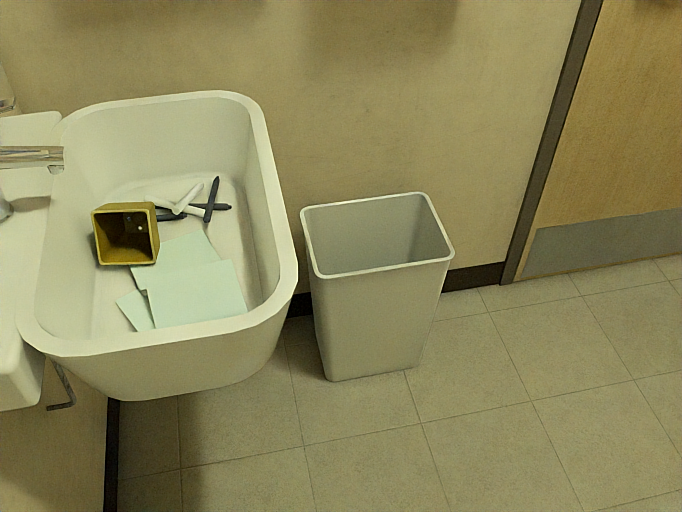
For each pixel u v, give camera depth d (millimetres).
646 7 1242
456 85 1301
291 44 1156
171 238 985
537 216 1647
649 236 1819
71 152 962
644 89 1401
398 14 1157
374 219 1475
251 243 972
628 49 1310
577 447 1482
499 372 1631
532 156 1498
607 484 1417
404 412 1548
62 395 1134
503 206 1607
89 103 1155
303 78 1214
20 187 857
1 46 1042
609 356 1667
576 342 1699
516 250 1734
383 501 1391
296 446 1483
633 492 1403
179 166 1081
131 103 1005
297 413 1545
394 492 1405
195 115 1034
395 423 1527
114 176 1054
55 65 1087
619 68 1342
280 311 717
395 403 1566
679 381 1611
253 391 1588
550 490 1408
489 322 1747
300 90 1232
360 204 1433
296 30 1138
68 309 800
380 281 1314
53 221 829
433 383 1607
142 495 1396
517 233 1681
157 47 1105
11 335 680
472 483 1420
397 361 1592
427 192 1513
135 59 1112
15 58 1062
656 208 1731
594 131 1465
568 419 1535
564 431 1512
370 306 1377
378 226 1494
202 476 1429
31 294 721
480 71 1288
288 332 1720
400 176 1456
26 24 1025
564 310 1778
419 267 1306
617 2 1220
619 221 1736
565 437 1500
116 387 751
